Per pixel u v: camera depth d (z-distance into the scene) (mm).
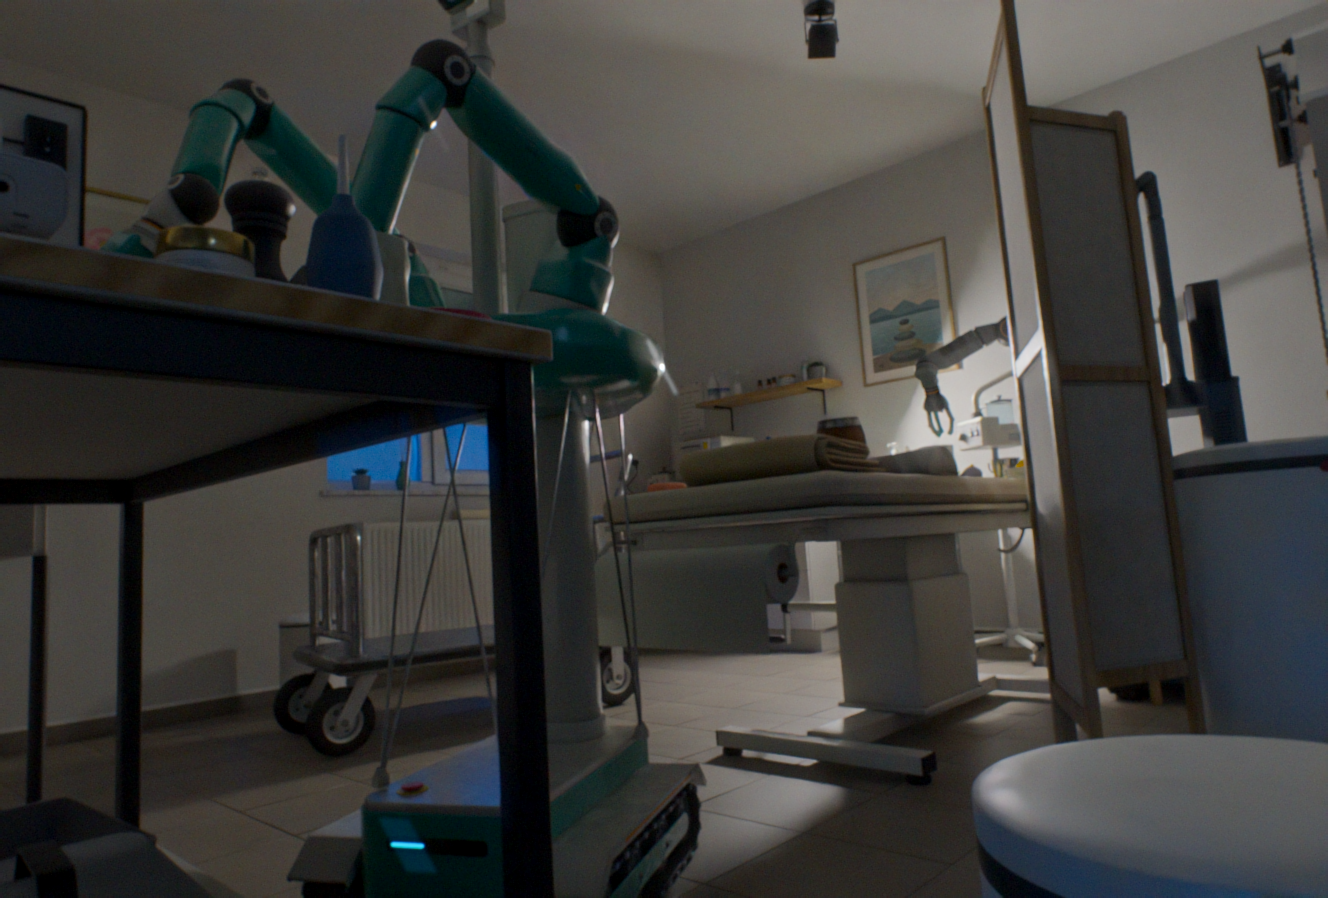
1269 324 3353
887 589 2367
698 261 5444
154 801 2162
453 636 3027
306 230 3906
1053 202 2226
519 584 686
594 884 1138
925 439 4326
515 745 669
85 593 3107
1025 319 1923
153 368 516
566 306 1386
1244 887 324
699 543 1995
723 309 5283
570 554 1605
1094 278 2236
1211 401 2679
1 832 989
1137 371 2229
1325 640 1492
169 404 813
